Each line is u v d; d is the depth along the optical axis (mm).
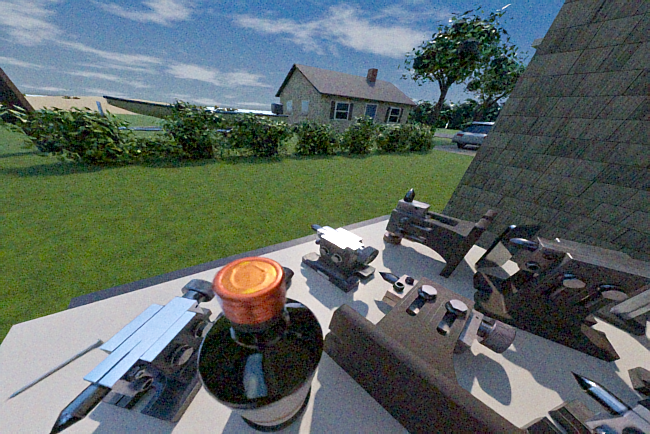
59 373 243
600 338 313
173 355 208
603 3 1049
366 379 235
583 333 319
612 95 1107
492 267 478
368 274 409
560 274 287
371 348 207
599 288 270
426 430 195
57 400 221
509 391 255
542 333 321
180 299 245
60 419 150
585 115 1197
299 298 363
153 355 189
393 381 202
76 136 3409
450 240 410
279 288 95
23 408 214
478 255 518
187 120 3905
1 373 240
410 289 323
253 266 104
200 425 211
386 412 230
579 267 272
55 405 218
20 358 254
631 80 1050
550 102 1290
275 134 4879
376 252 361
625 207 1181
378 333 206
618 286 260
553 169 1366
